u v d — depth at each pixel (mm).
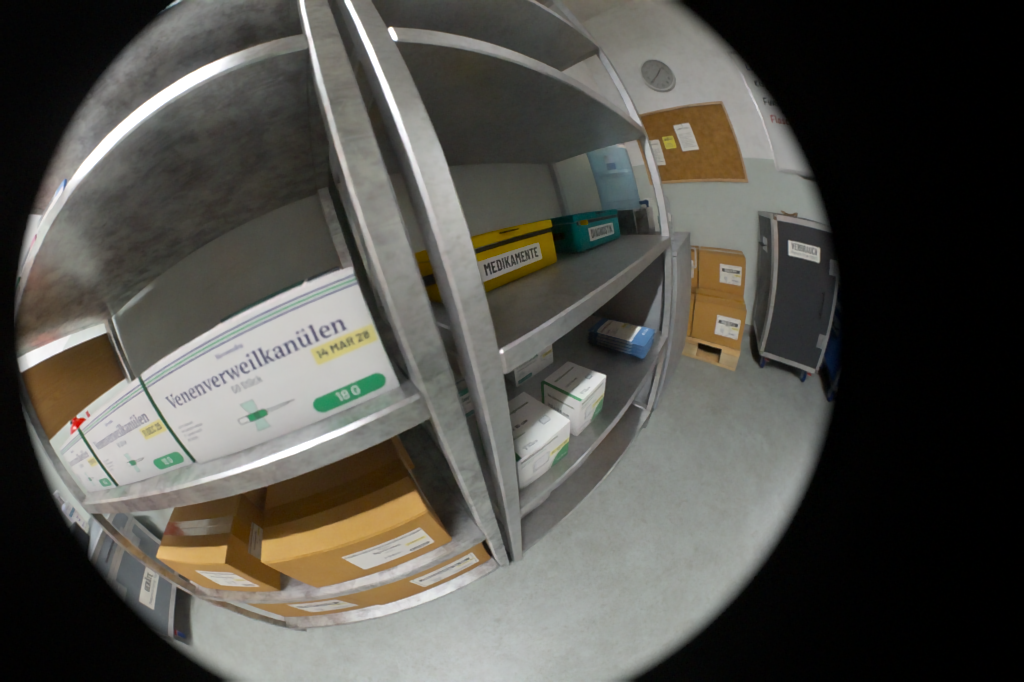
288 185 365
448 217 164
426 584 372
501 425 233
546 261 452
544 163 719
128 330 310
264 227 470
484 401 215
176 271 378
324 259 552
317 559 205
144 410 109
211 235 368
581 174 871
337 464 379
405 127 136
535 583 374
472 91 226
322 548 208
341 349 179
